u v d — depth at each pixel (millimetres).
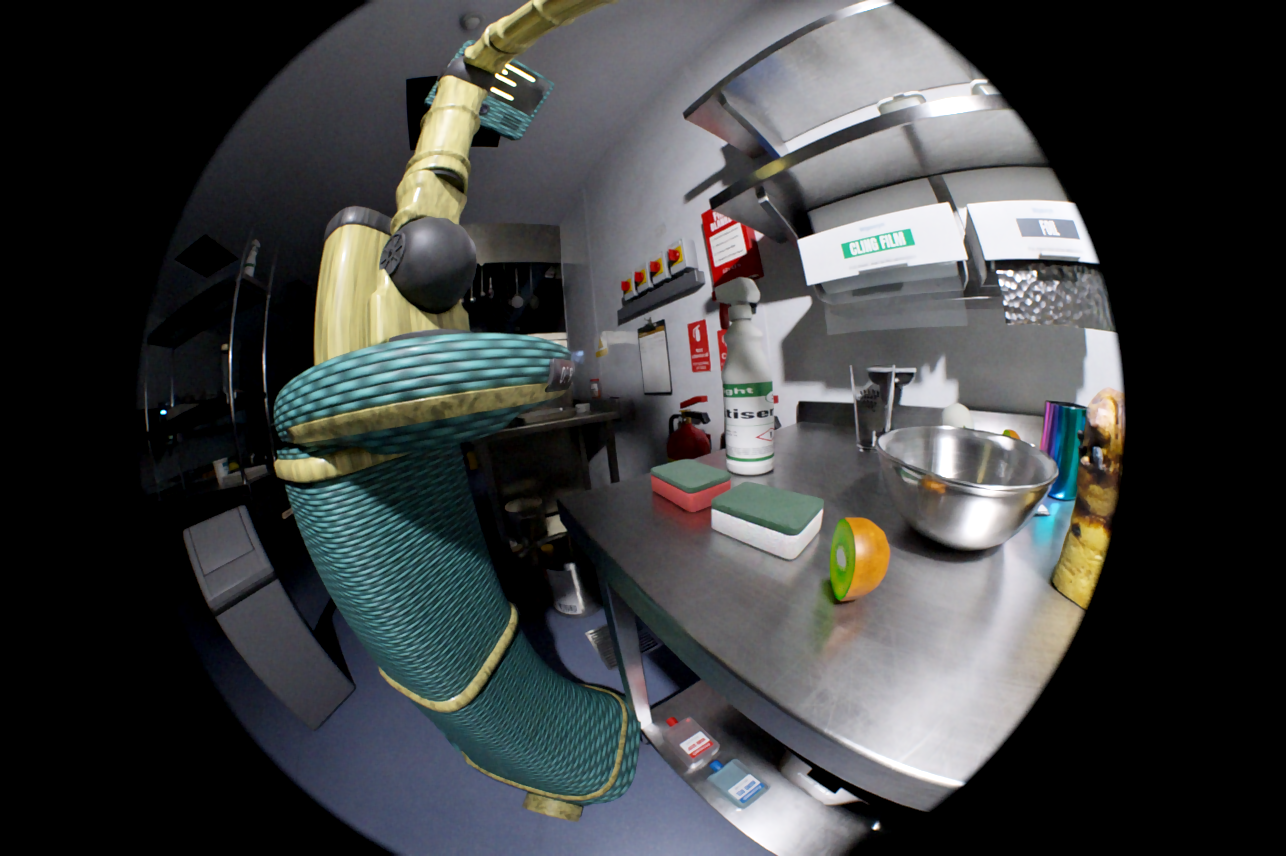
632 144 1067
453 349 164
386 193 1011
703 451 962
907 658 61
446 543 304
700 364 1039
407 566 231
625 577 204
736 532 229
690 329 1050
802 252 399
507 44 112
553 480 1936
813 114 332
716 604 157
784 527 186
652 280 1134
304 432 131
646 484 402
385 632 181
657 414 1350
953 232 152
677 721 414
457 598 294
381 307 179
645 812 221
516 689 329
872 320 480
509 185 1443
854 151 217
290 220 610
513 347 201
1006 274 102
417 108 513
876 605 108
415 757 252
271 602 254
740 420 374
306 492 150
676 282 996
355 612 172
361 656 584
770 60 200
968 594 67
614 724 403
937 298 268
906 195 237
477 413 201
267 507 490
